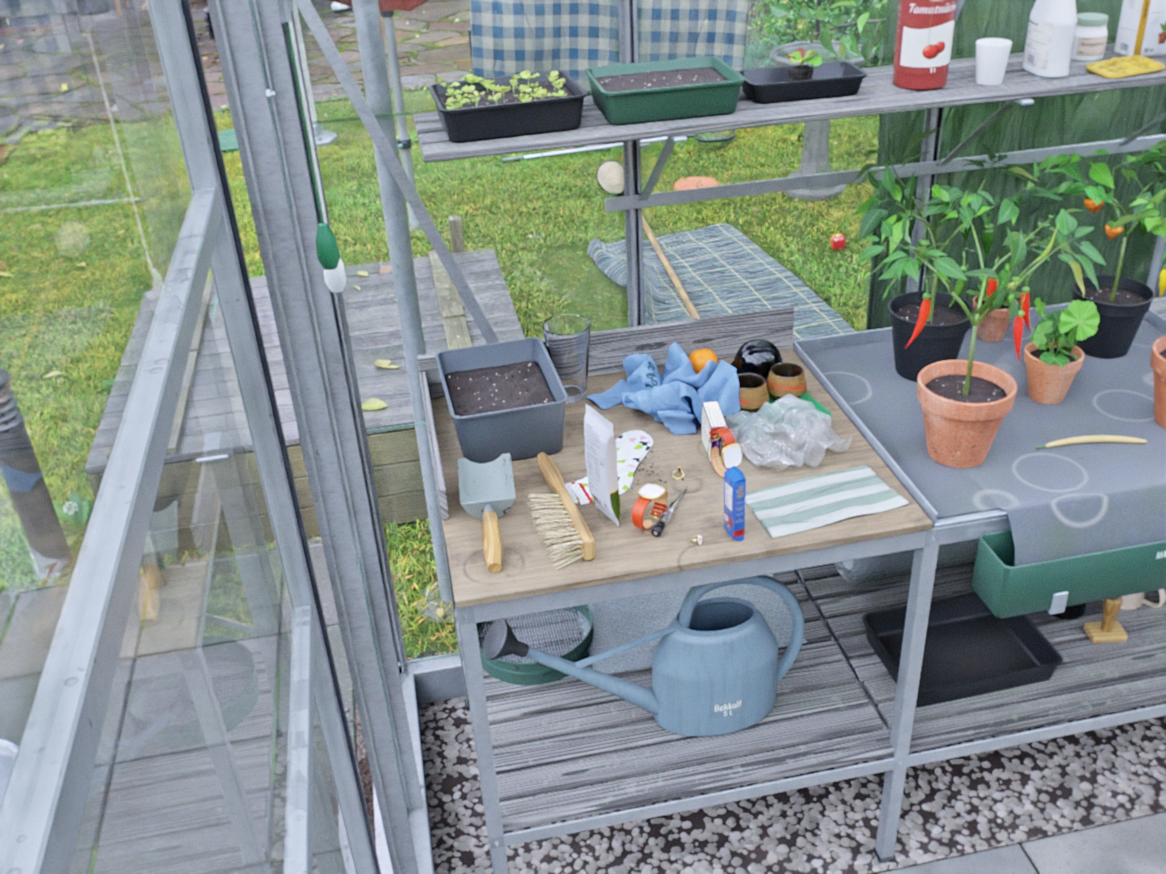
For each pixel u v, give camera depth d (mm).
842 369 2168
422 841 2103
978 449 1826
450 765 2389
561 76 1845
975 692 2066
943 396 1828
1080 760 2314
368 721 1502
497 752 2019
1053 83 1840
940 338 2031
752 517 1745
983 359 2174
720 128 1743
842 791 2277
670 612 2325
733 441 1805
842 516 1726
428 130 1781
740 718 2014
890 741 1989
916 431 1960
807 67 1830
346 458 1749
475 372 2064
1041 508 1739
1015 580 1676
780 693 2117
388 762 1556
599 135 1712
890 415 2011
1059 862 2107
